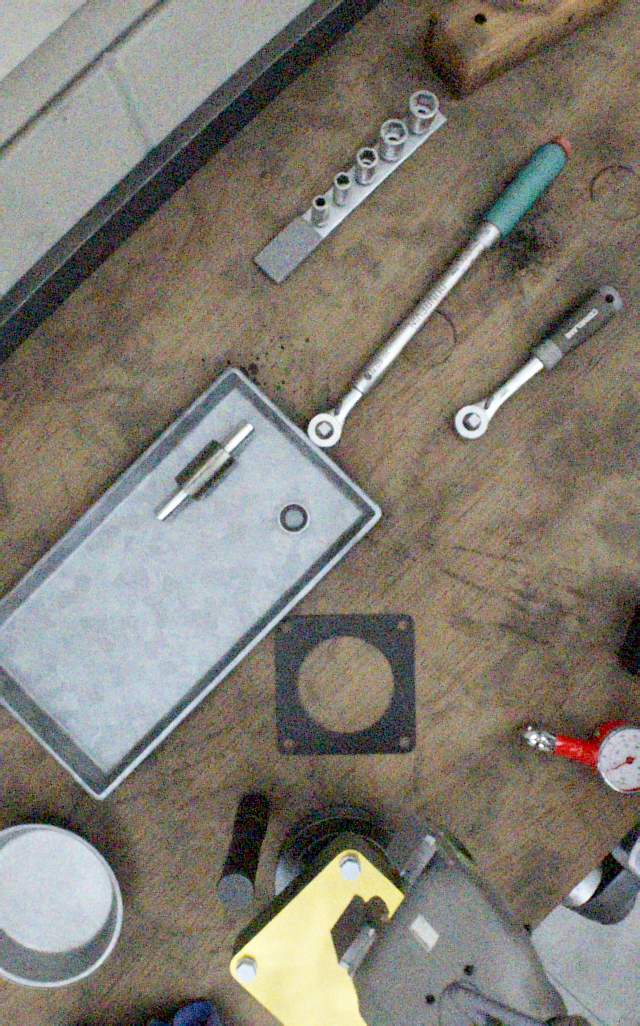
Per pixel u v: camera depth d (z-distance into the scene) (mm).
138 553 596
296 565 596
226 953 583
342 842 467
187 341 608
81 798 589
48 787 590
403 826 372
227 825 588
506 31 562
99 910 573
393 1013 283
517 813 589
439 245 612
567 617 597
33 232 531
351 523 598
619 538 600
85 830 588
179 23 473
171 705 590
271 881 586
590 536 600
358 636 594
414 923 301
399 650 594
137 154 558
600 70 621
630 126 618
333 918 452
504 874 586
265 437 601
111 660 592
